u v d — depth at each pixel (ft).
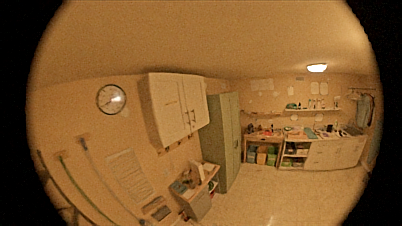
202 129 4.526
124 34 0.750
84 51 0.577
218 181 4.453
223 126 3.891
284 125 6.294
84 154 1.153
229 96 4.482
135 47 1.131
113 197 1.429
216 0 0.577
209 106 4.024
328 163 2.862
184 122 2.867
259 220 2.509
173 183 3.233
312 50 1.313
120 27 0.608
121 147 2.042
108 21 0.437
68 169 0.655
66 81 0.785
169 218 2.769
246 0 0.542
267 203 3.337
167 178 3.165
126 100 2.246
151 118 2.281
